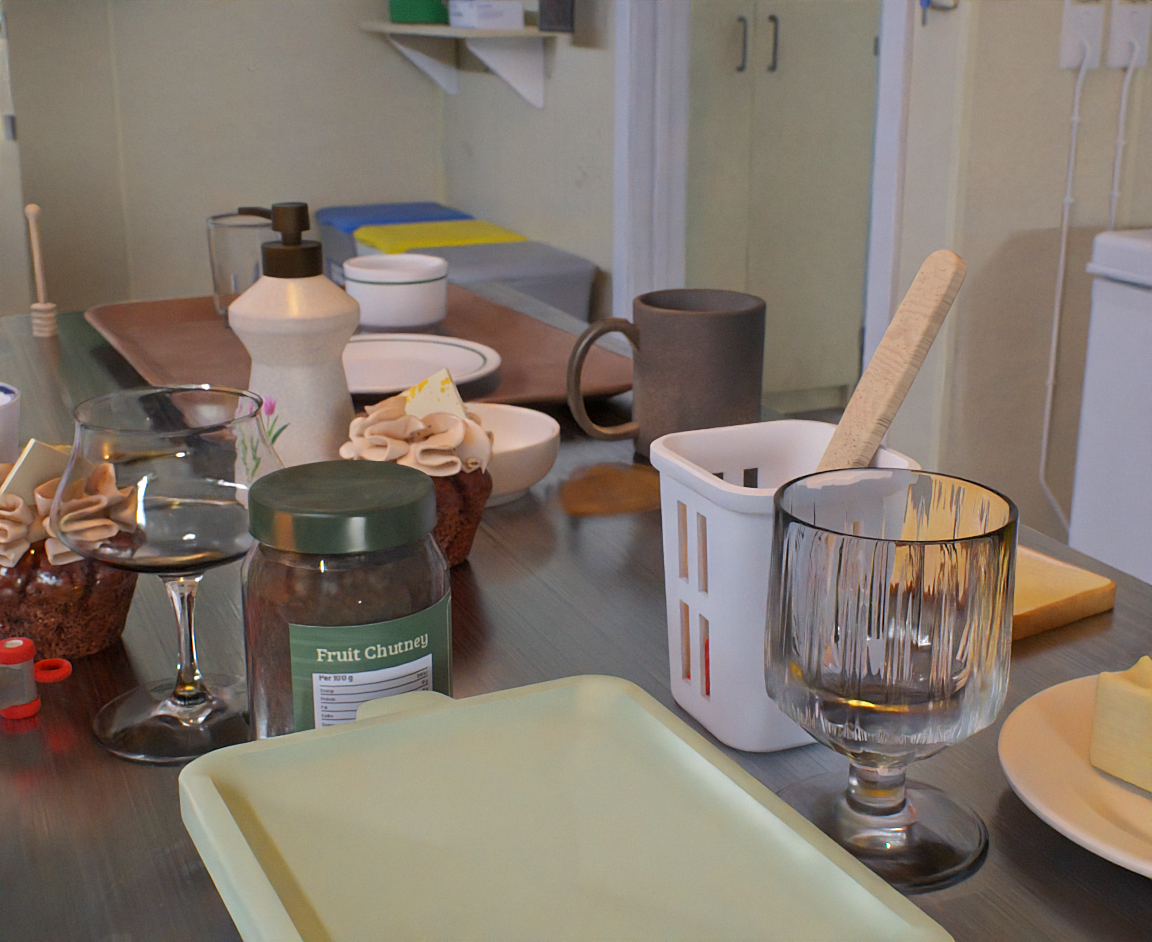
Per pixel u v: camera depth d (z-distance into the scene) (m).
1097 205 2.426
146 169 4.118
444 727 0.475
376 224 4.007
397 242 3.675
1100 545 2.302
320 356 0.809
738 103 4.141
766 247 4.290
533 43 3.655
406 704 0.483
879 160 2.457
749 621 0.575
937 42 2.314
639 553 0.809
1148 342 2.167
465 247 3.583
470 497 0.770
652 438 0.960
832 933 0.378
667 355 0.938
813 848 0.402
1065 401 2.504
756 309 0.941
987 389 2.435
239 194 4.231
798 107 4.215
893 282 2.471
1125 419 2.225
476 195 4.208
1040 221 2.390
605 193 3.449
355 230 3.984
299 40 4.187
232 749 0.453
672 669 0.632
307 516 0.494
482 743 0.473
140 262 4.175
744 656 0.580
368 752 0.463
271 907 0.375
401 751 0.466
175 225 4.186
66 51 3.965
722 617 0.582
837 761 0.591
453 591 0.757
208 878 0.512
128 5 3.995
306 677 0.505
